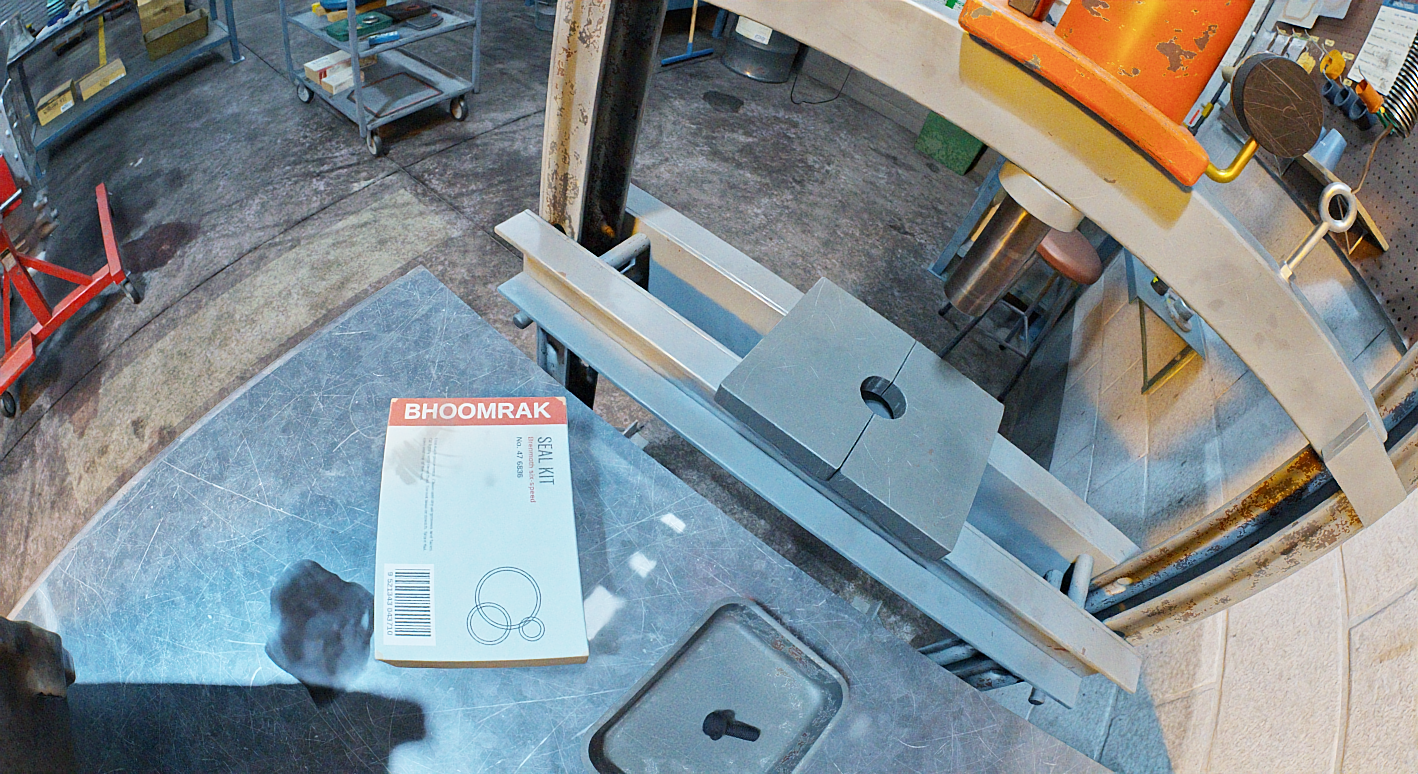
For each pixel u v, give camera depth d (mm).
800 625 403
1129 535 822
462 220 1864
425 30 1804
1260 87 175
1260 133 191
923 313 2151
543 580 334
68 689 168
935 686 387
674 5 3033
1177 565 398
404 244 1730
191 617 268
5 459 735
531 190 2051
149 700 211
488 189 2002
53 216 978
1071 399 1508
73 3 2467
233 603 290
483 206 1934
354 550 351
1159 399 986
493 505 357
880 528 524
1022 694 800
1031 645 480
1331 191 158
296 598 313
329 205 1766
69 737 97
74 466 884
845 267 2202
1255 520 316
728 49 3230
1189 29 159
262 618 294
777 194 2421
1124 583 464
